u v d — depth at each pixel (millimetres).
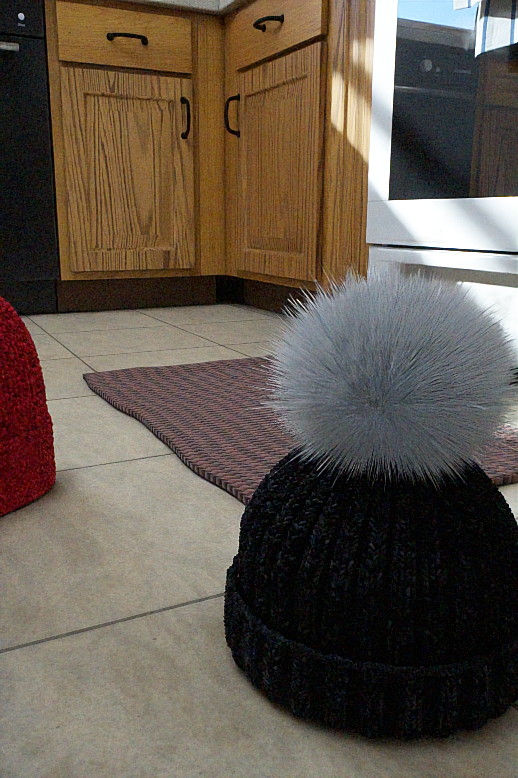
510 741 390
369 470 408
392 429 396
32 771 367
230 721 404
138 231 2071
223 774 366
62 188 1966
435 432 373
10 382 669
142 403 1055
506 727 400
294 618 402
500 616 403
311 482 420
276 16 1726
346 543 388
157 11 1980
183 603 527
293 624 404
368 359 385
